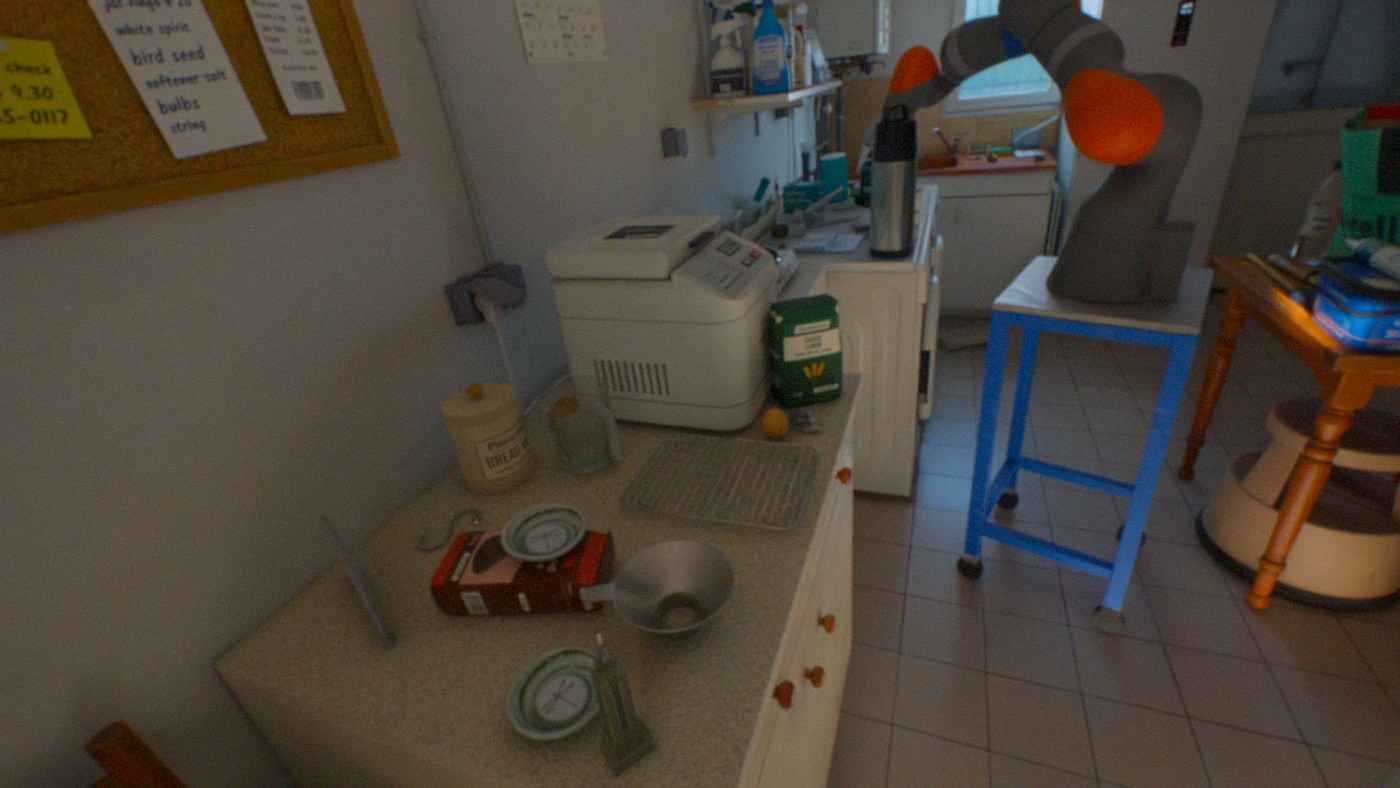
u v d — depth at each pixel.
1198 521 1.805
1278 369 2.590
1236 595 1.604
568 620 0.669
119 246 0.571
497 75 1.023
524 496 0.887
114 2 0.546
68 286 0.540
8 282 0.505
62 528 0.547
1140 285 1.304
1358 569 1.480
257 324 0.691
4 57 0.485
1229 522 1.667
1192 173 2.648
